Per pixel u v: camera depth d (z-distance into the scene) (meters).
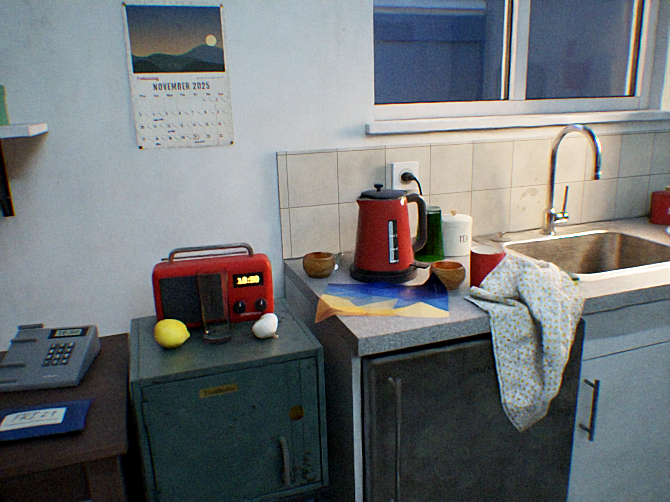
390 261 1.404
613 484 1.542
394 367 1.148
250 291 1.247
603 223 1.988
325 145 1.618
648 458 1.566
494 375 1.244
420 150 1.714
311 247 1.673
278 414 1.166
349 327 1.155
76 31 1.339
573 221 1.983
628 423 1.499
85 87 1.376
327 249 1.692
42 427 1.060
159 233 1.524
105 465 1.056
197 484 1.144
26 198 1.393
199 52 1.440
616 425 1.484
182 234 1.545
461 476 1.287
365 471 1.232
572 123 1.859
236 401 1.126
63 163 1.402
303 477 1.227
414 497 1.255
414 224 1.771
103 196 1.452
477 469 1.299
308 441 1.207
